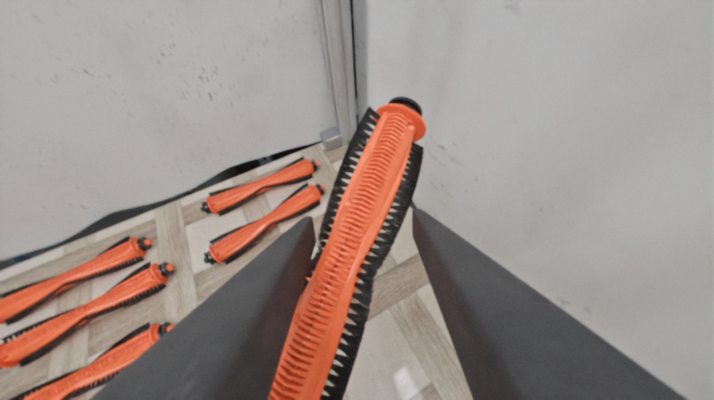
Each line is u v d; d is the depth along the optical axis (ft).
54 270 1.114
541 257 0.685
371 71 1.021
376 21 0.860
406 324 0.948
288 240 0.302
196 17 0.860
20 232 1.075
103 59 0.841
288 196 1.233
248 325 0.176
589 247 0.571
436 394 0.830
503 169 0.732
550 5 0.446
